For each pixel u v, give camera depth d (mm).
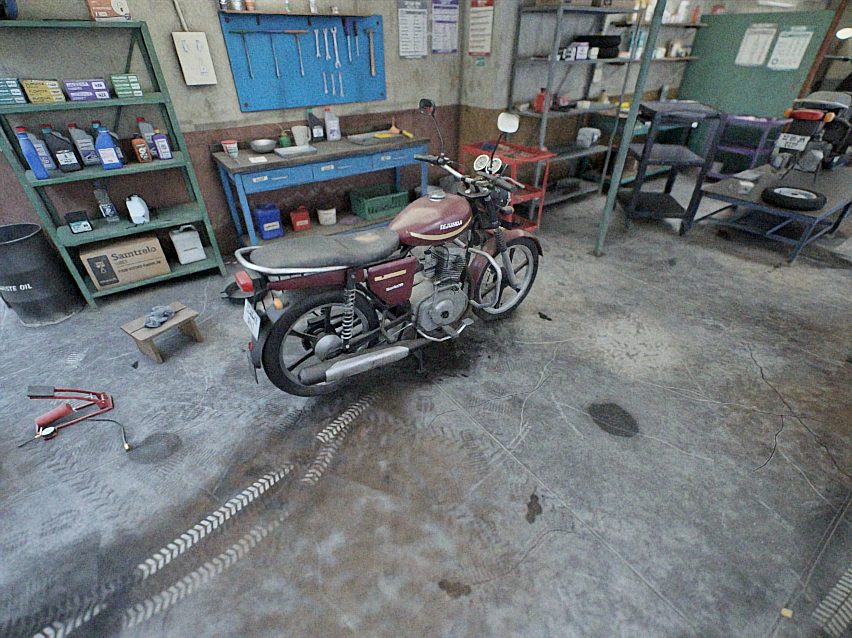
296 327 2709
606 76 4671
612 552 1529
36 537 1574
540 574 1464
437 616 1358
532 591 1419
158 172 3038
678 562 1497
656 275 3293
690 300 2981
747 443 1934
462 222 1992
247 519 1632
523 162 3185
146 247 2909
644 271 3349
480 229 2383
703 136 5593
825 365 2391
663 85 5393
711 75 5295
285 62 3172
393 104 3860
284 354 2479
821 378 2300
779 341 2579
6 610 1374
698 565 1488
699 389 2230
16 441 1947
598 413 2088
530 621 1346
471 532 1588
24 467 1830
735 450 1901
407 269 1941
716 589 1424
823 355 2466
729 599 1398
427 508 1669
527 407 2123
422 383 2270
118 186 2938
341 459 1863
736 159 5382
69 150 2520
